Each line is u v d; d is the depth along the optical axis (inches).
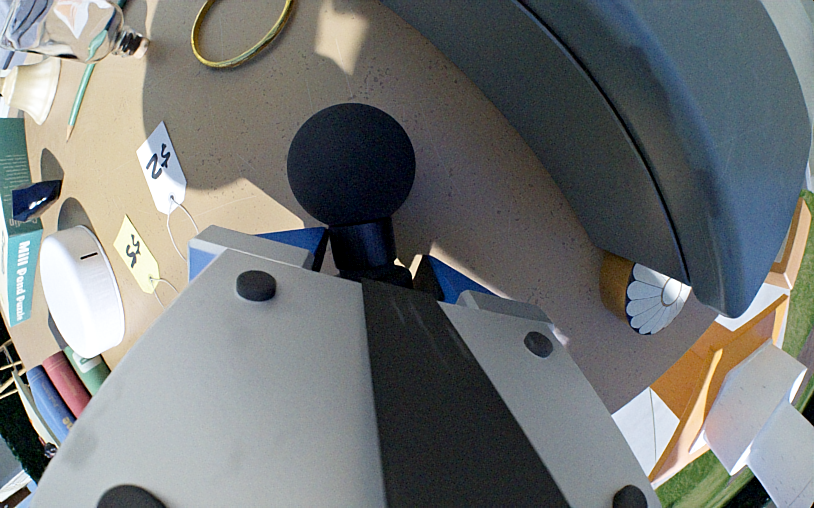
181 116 4.78
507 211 4.28
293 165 3.14
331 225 3.66
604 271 4.04
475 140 4.11
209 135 4.78
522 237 4.33
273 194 4.83
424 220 4.53
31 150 6.29
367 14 3.85
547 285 4.42
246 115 4.58
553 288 4.41
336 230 3.51
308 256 2.51
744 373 3.81
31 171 6.51
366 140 2.86
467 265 4.58
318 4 3.90
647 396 32.86
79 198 5.92
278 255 2.35
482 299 2.69
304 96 4.36
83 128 5.36
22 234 5.73
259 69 4.34
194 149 4.89
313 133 2.94
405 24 3.81
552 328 2.59
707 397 4.77
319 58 4.16
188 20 4.24
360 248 3.44
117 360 7.19
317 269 3.10
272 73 4.33
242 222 5.05
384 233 3.52
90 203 5.83
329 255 4.92
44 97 5.04
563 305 4.44
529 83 2.56
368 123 2.91
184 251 5.45
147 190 5.31
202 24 4.24
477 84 3.74
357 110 2.99
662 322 3.19
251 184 4.86
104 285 5.74
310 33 4.06
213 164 4.89
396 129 3.11
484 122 4.02
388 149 2.97
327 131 2.88
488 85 3.47
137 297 6.12
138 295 6.10
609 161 2.23
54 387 5.25
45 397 4.65
